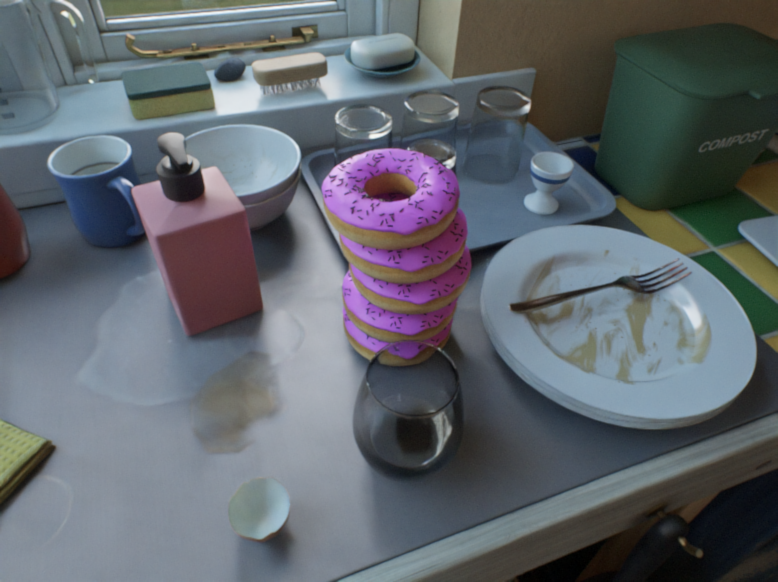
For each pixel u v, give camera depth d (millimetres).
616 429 475
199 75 672
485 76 771
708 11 849
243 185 673
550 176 638
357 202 397
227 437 457
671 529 470
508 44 762
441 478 439
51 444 447
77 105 674
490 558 414
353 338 507
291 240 637
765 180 843
